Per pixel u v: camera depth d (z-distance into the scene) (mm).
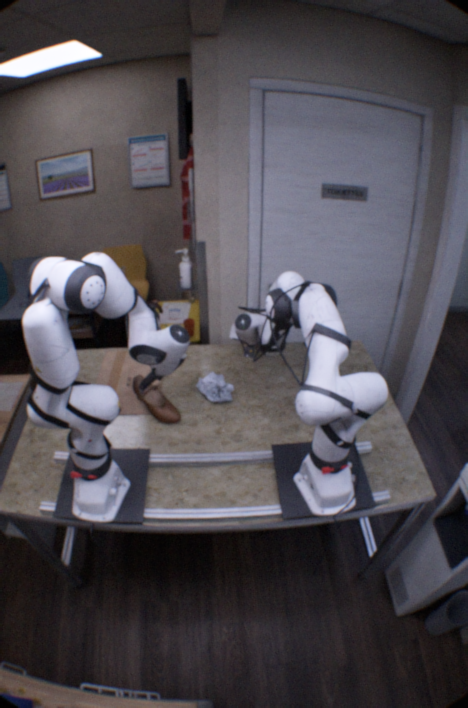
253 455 1227
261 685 1123
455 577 1004
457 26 730
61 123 2371
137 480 1123
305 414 893
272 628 1383
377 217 1570
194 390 1528
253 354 1624
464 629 1146
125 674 1135
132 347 1083
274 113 1276
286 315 1057
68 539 1537
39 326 709
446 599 1363
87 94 2257
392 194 1502
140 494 1080
